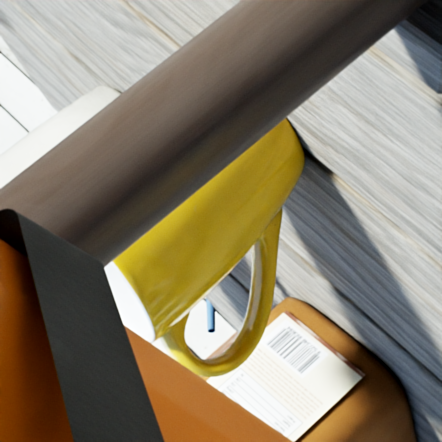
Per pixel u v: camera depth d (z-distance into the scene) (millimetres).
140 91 383
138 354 74
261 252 601
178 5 591
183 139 377
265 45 387
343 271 647
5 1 809
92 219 367
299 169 586
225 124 383
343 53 401
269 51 387
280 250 703
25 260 73
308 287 707
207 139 381
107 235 371
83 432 57
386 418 681
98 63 742
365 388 677
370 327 670
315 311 712
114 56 711
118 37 685
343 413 672
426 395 670
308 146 578
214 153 384
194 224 544
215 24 398
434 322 596
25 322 67
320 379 682
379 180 542
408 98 475
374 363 684
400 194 535
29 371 65
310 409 672
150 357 74
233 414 77
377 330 665
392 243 575
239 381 692
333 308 696
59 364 61
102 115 382
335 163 567
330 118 540
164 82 383
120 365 66
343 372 682
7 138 3348
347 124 531
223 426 74
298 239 669
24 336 66
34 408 63
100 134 375
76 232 365
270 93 389
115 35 687
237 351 600
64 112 739
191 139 378
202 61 385
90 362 64
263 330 602
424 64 450
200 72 383
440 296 571
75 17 720
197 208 545
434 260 556
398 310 622
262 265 602
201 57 386
